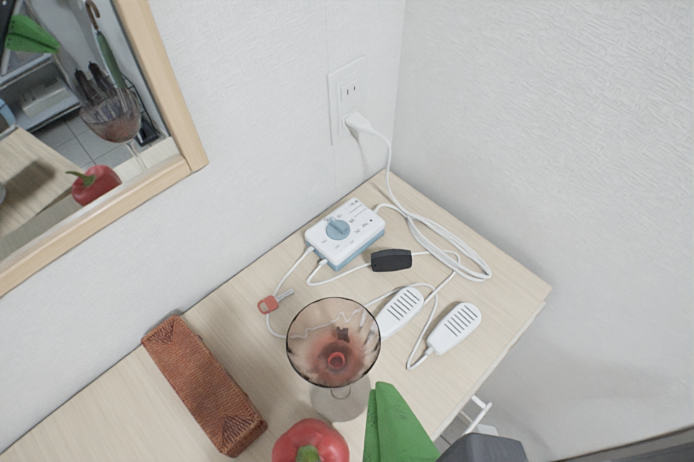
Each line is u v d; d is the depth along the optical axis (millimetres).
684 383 534
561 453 968
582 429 824
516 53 440
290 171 555
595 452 837
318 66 470
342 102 534
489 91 500
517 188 565
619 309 554
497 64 467
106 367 516
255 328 545
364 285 587
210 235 516
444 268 607
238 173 484
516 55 442
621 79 372
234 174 480
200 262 534
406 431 197
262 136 475
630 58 353
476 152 580
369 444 214
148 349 471
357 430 473
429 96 580
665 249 445
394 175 718
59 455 436
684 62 319
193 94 372
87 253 389
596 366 667
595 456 835
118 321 482
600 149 436
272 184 544
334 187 666
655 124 373
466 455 139
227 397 443
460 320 535
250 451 455
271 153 505
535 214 569
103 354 496
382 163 737
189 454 450
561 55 403
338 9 435
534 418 962
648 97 362
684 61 318
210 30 343
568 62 402
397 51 561
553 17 384
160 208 428
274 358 521
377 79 569
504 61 458
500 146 541
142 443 453
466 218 690
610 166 439
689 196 387
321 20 428
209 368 463
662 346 530
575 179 485
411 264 587
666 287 472
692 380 520
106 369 518
